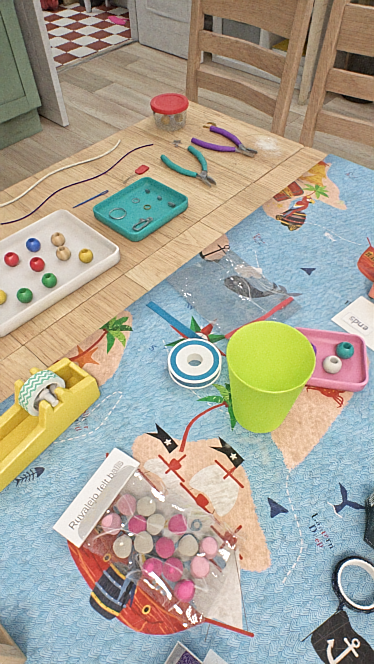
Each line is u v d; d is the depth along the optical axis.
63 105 2.329
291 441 0.439
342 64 2.744
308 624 0.344
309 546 0.379
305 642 0.337
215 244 0.629
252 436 0.444
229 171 0.749
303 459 0.427
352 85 1.082
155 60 2.965
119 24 3.415
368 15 0.981
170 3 2.775
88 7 3.581
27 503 0.407
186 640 0.339
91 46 3.150
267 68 1.194
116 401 0.472
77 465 0.429
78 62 2.962
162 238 0.643
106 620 0.348
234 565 0.371
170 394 0.476
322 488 0.410
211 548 0.361
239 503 0.403
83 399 0.449
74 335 0.533
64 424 0.443
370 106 2.486
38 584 0.365
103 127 2.399
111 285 0.584
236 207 0.685
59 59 3.013
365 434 0.442
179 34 2.872
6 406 0.471
